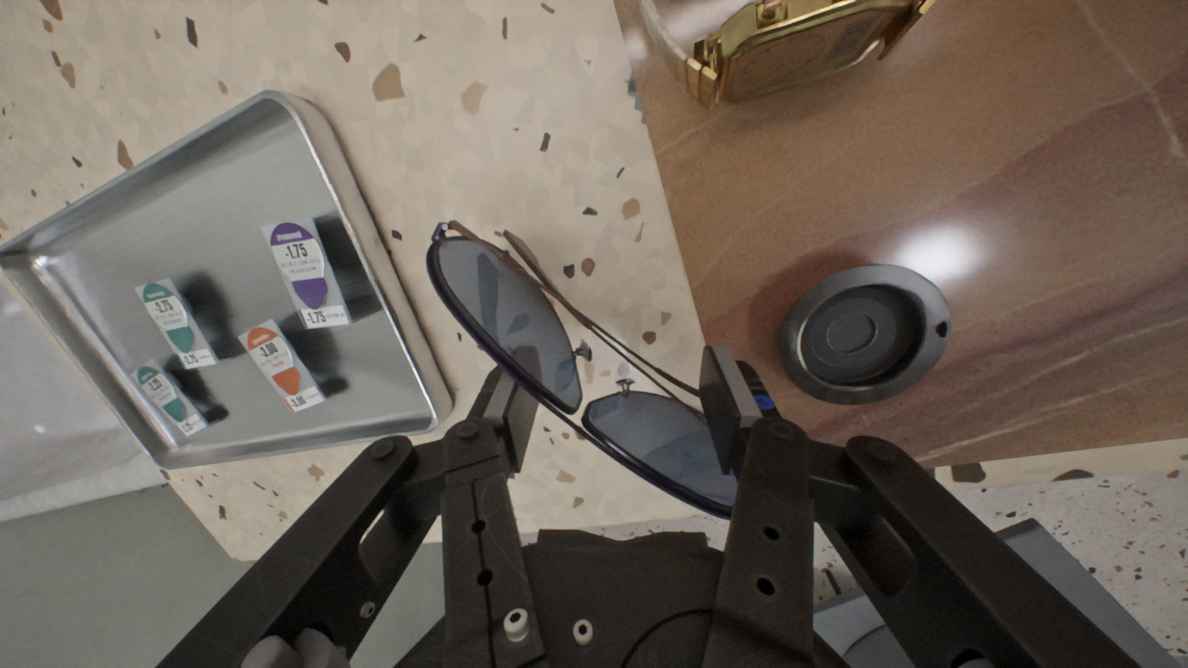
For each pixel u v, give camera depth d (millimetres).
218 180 171
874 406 146
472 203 152
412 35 134
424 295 174
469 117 140
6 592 590
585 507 202
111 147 182
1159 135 101
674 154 129
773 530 61
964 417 140
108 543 693
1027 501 1017
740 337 147
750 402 96
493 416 97
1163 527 964
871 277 117
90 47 164
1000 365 131
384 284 160
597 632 54
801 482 73
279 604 59
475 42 130
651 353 160
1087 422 131
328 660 59
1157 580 1019
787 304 139
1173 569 999
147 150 178
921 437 146
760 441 83
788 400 153
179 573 766
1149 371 122
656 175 133
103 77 168
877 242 125
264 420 228
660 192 135
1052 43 99
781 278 136
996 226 117
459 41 131
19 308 540
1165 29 94
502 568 57
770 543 58
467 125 141
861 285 118
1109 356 123
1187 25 93
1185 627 1051
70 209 179
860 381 133
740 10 84
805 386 134
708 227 135
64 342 222
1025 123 106
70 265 214
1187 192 104
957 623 58
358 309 180
